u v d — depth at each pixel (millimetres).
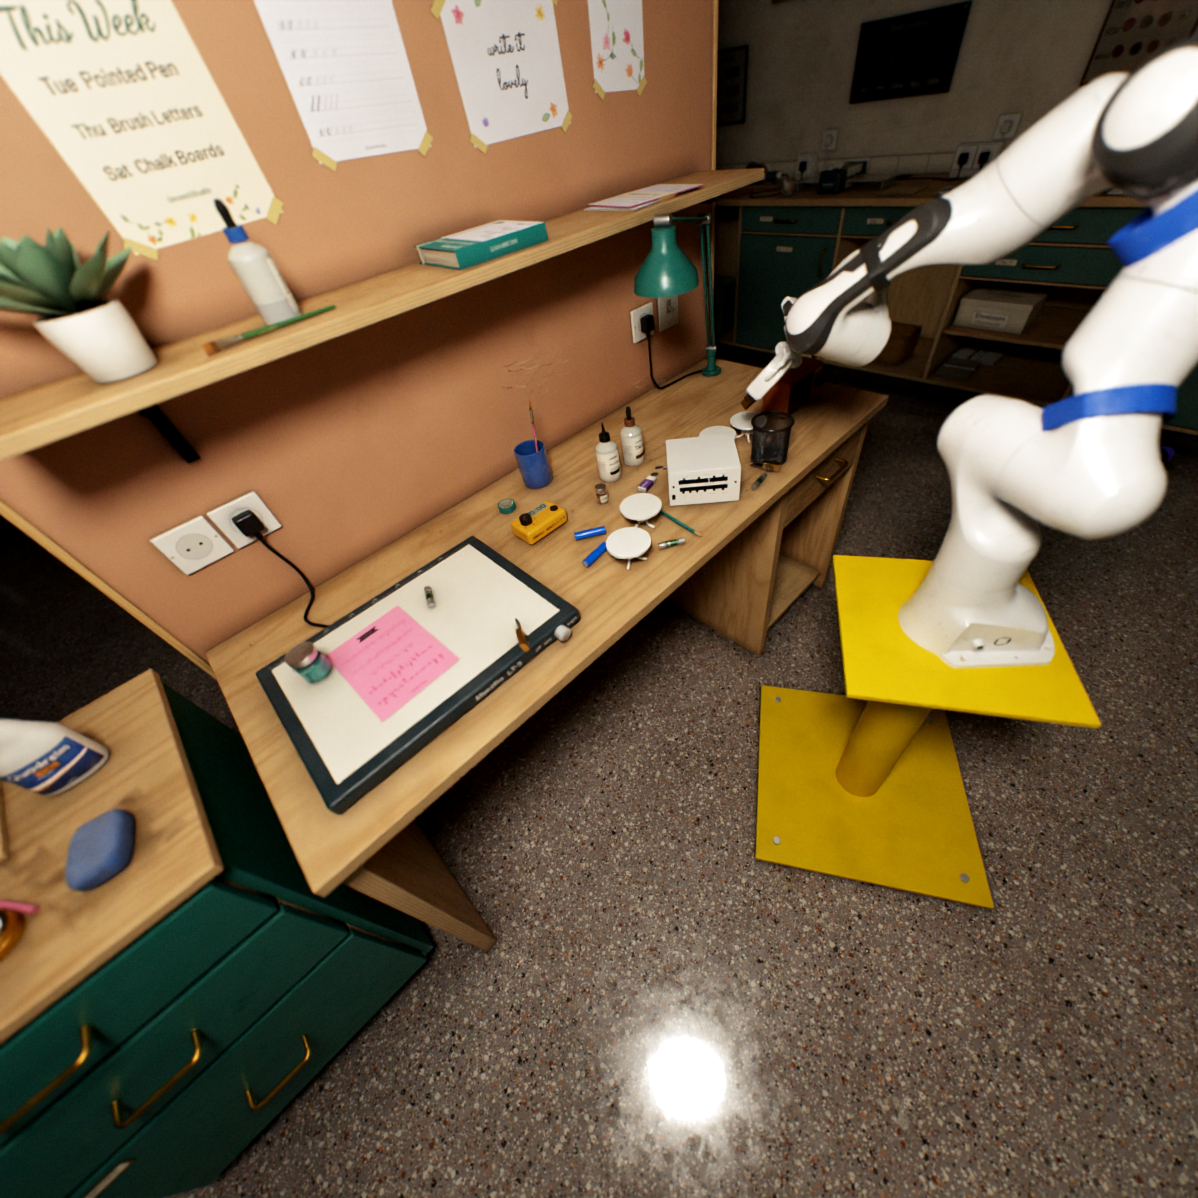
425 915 900
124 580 824
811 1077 965
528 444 1197
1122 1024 959
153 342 722
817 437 1206
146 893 583
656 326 1416
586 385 1333
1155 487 518
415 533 1147
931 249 649
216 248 724
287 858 798
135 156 635
